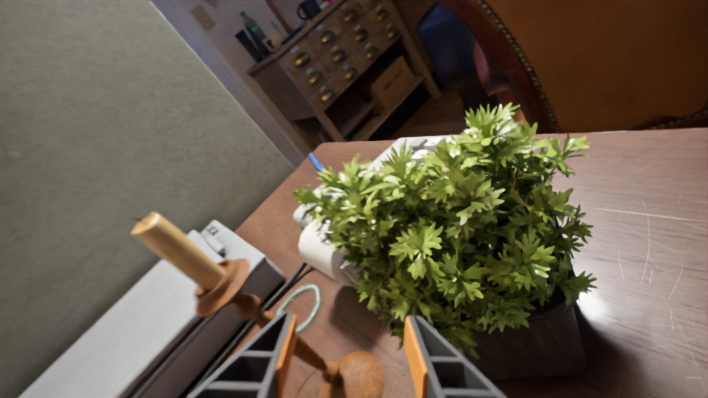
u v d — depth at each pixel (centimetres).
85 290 56.4
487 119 15.2
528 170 15.4
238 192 67.1
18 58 48.9
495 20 55.6
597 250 23.7
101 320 54.7
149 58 56.8
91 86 53.4
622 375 18.3
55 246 53.7
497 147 15.0
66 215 53.9
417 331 11.9
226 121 64.3
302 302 38.6
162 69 57.9
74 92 52.5
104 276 57.5
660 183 24.5
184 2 191.9
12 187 50.3
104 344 46.8
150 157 58.7
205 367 39.6
